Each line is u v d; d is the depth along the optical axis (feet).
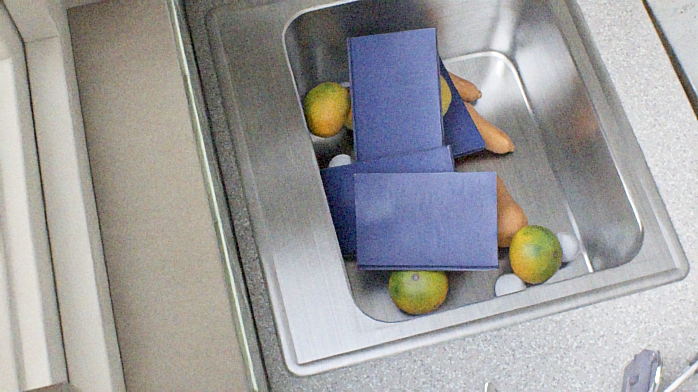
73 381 2.337
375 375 3.700
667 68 4.262
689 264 3.873
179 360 2.528
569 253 4.446
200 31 4.369
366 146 4.443
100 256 2.603
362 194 4.315
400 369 3.708
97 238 2.623
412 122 4.341
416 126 4.334
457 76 4.842
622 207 4.083
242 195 4.024
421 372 3.703
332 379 3.695
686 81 4.419
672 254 3.883
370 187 4.304
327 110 4.444
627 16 4.380
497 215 4.216
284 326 3.772
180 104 2.852
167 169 2.763
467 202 4.209
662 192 4.009
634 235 4.013
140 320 2.575
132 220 2.698
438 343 3.745
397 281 4.330
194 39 4.351
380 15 4.572
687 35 4.488
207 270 2.633
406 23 4.675
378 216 4.307
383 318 4.444
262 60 4.290
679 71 4.458
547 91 4.646
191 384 2.501
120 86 2.881
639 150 4.079
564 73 4.400
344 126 4.866
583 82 4.231
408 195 4.267
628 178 4.029
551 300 3.808
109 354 2.393
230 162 4.089
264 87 4.232
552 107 4.625
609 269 3.861
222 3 4.432
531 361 3.715
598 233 4.389
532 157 4.782
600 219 4.336
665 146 4.099
